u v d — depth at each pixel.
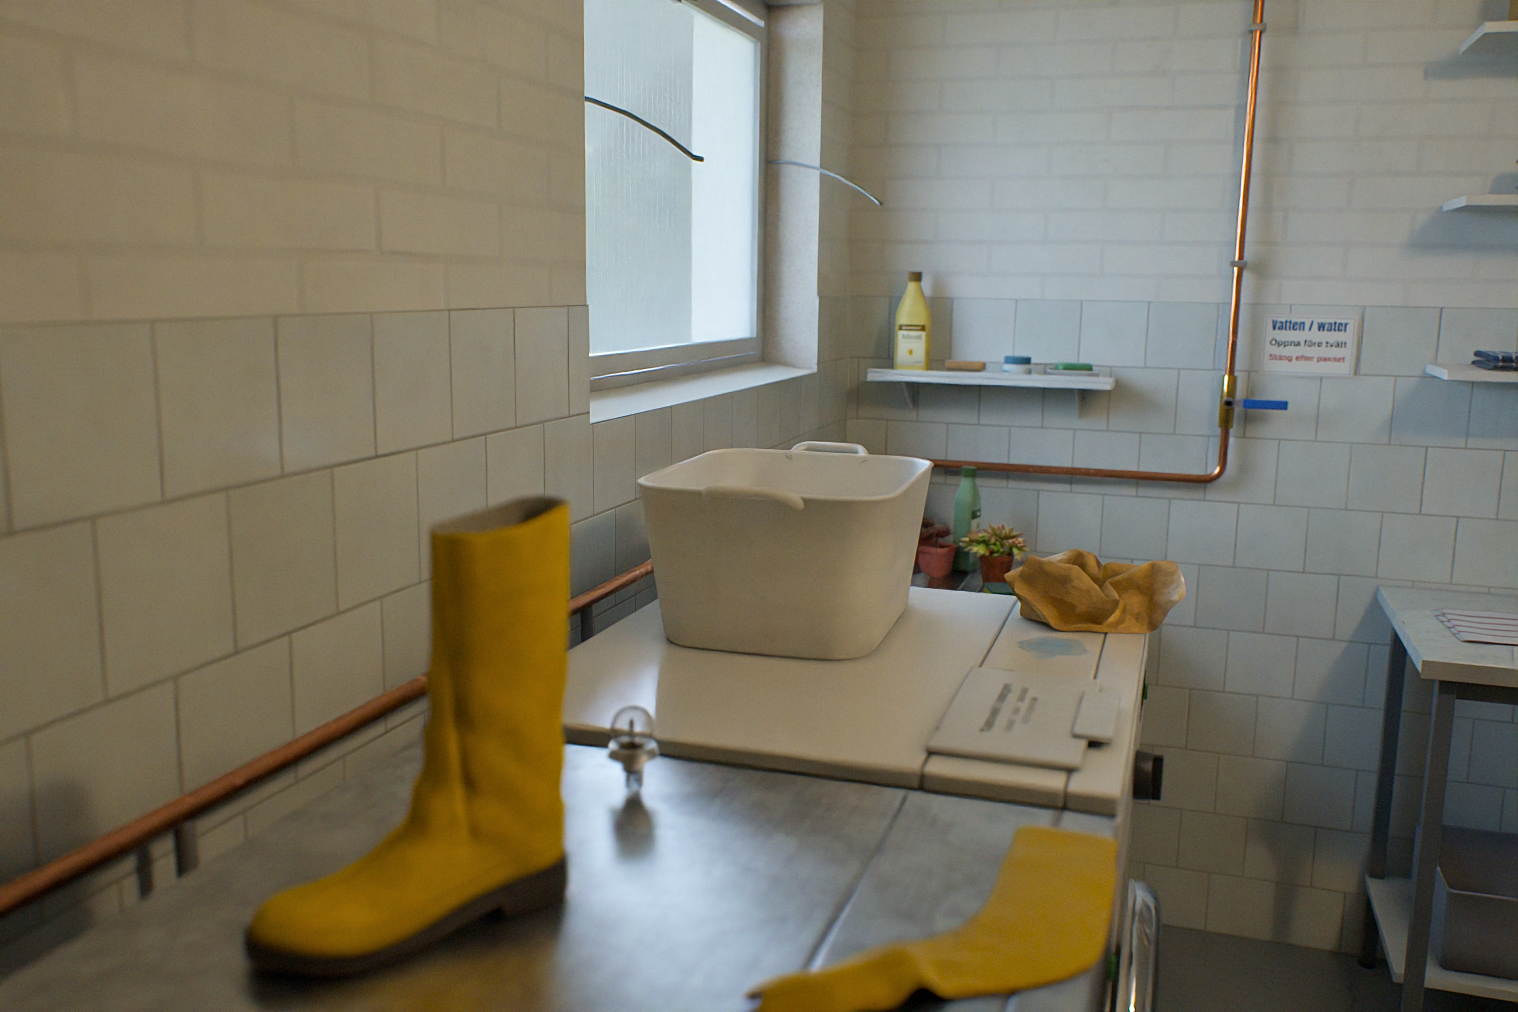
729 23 2.661
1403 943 2.745
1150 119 2.988
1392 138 2.846
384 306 1.396
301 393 1.269
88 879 1.059
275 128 1.215
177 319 1.108
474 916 0.898
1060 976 0.851
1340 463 2.977
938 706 1.391
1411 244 2.867
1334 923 3.145
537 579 0.889
